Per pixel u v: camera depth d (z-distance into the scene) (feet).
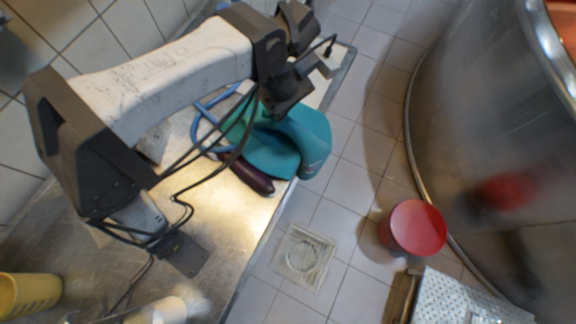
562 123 2.585
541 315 3.958
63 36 1.625
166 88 0.812
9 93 1.499
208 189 2.150
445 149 4.300
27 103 0.726
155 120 0.866
